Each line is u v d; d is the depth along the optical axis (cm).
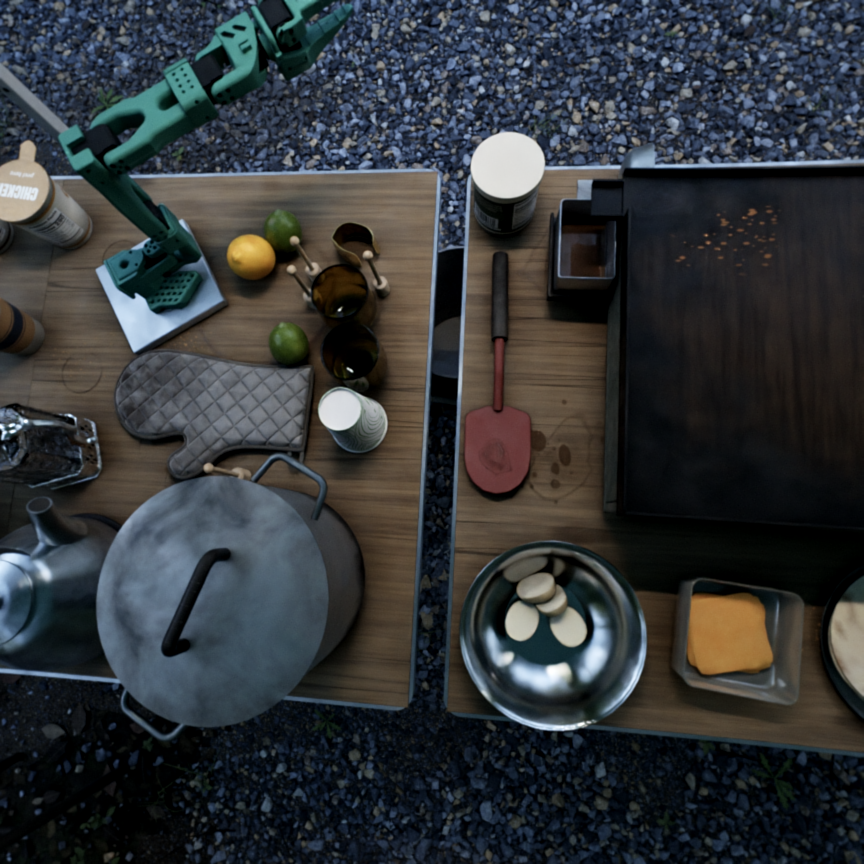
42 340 83.0
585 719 61.1
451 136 163.3
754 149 151.7
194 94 55.1
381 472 74.6
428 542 146.6
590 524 70.6
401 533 73.1
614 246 66.9
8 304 77.0
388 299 78.2
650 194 63.6
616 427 63.9
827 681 65.0
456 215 158.9
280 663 51.1
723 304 60.8
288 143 169.1
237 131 171.1
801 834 126.5
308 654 51.3
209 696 51.2
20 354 82.2
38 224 76.9
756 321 60.1
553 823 132.5
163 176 85.5
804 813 127.5
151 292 78.0
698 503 57.9
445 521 146.4
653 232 62.9
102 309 83.0
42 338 83.0
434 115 165.3
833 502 56.5
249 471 76.3
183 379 76.8
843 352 58.6
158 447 78.6
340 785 138.8
